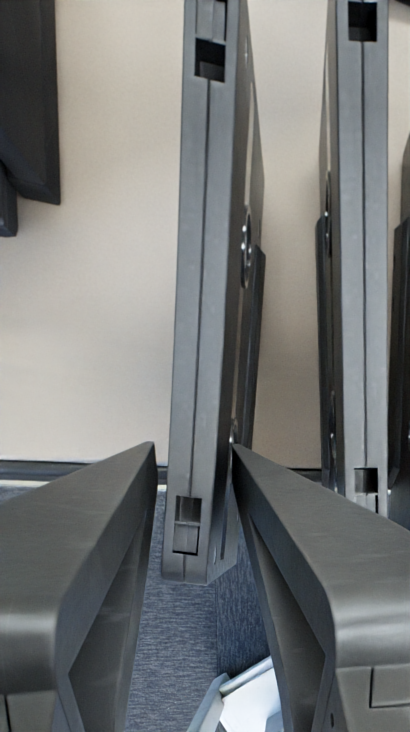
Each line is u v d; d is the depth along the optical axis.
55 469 0.178
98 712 0.102
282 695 0.115
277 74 0.168
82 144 0.167
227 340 0.121
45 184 0.157
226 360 0.122
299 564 0.089
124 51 0.165
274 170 0.171
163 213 0.170
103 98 0.166
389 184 0.173
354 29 0.115
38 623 0.068
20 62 0.143
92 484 0.104
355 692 0.076
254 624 1.113
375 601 0.077
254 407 0.175
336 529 0.095
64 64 0.164
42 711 0.069
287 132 0.170
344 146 0.112
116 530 0.097
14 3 0.140
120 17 0.164
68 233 0.169
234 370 0.136
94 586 0.084
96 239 0.170
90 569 0.082
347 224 0.114
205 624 1.106
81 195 0.168
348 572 0.081
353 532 0.094
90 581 0.082
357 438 0.119
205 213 0.112
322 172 0.157
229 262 0.116
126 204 0.169
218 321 0.115
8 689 0.069
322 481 0.178
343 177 0.113
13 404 0.174
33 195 0.161
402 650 0.078
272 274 0.174
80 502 0.097
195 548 0.121
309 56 0.168
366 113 0.112
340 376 0.122
